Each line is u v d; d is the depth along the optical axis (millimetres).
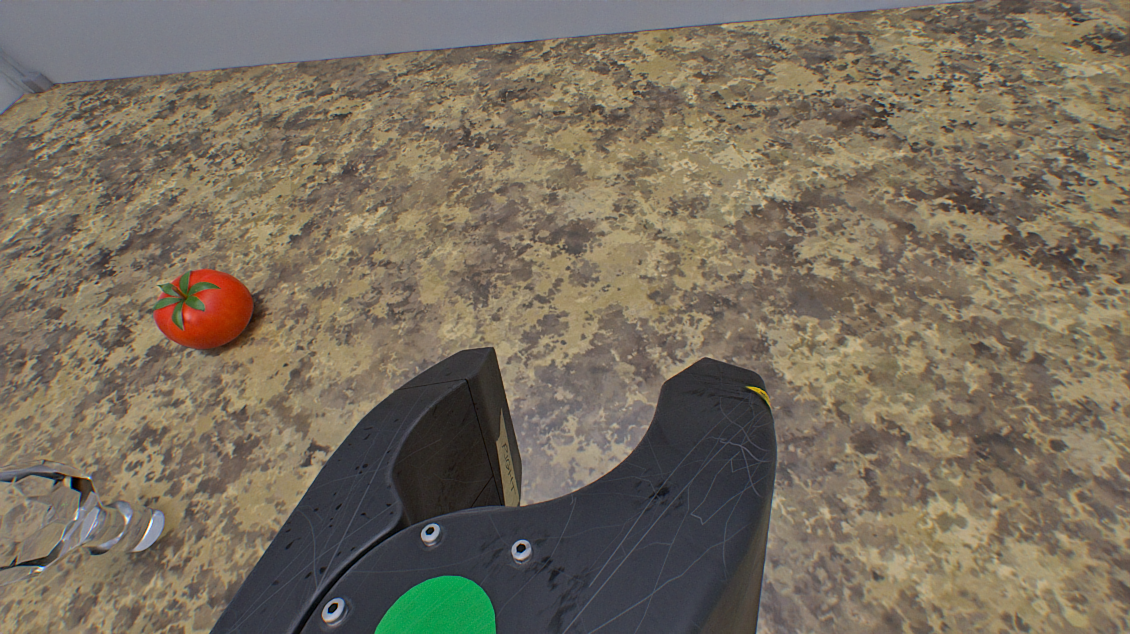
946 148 314
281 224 380
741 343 263
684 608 59
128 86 559
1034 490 205
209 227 392
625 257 307
